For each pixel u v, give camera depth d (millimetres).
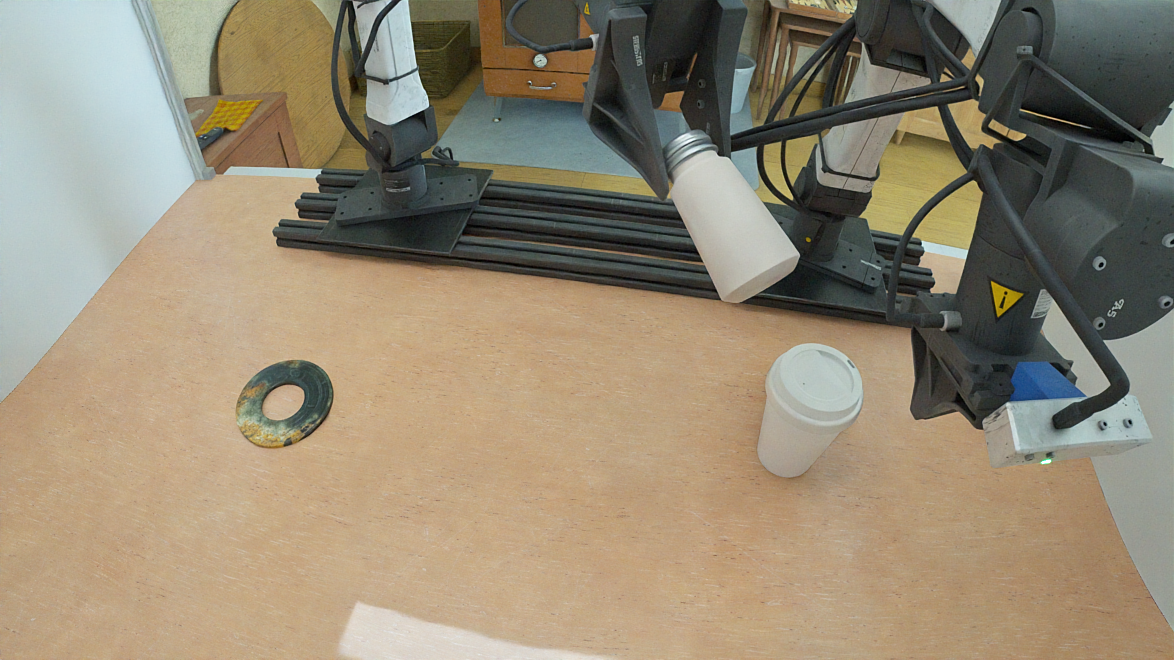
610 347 707
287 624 474
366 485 579
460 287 773
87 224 730
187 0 1602
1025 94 225
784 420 520
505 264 784
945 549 525
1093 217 191
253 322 728
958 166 2526
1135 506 503
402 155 728
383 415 637
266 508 554
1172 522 462
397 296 761
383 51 633
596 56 392
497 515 562
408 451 608
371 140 723
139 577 485
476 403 651
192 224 877
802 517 559
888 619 481
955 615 476
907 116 2446
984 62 263
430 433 623
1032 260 202
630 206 845
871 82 488
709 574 522
